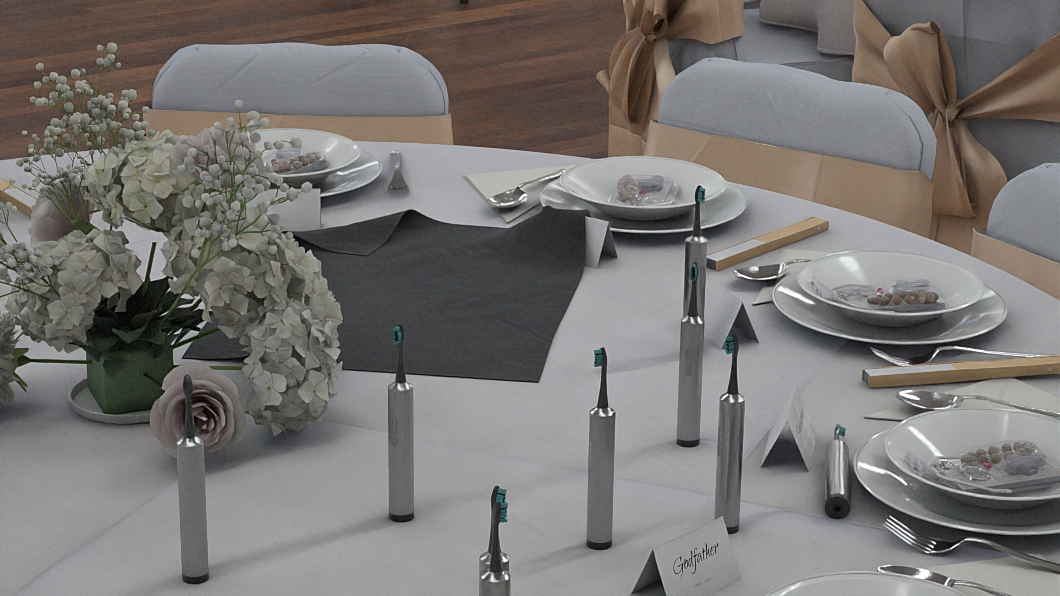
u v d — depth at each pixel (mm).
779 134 3265
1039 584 1984
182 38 6586
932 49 4203
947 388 2384
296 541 2045
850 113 3195
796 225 2815
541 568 2004
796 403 2234
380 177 3004
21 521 2073
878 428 2288
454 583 1976
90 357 2305
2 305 2564
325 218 2851
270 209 2792
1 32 6620
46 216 2361
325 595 1953
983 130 4283
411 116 3353
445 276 2664
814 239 2805
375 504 2115
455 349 2460
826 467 2164
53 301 2223
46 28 6669
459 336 2494
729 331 2472
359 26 6740
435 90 3360
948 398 2334
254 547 2033
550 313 2561
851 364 2440
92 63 6326
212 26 6716
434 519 2089
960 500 2101
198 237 2088
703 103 3331
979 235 2943
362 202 2910
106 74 6226
